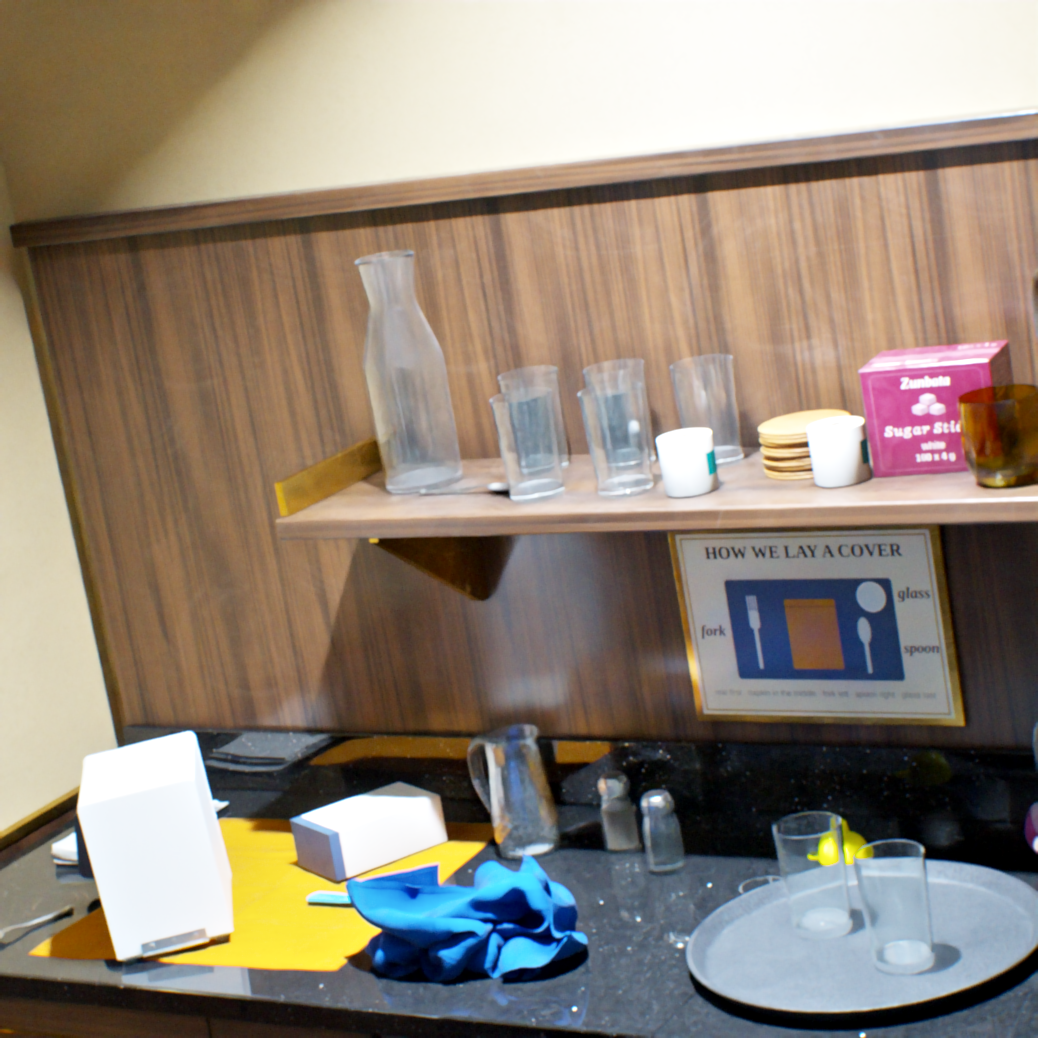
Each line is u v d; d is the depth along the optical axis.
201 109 3.158
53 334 3.327
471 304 2.983
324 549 3.192
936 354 2.596
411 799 3.023
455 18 2.938
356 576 3.178
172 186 3.213
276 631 3.268
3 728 3.314
